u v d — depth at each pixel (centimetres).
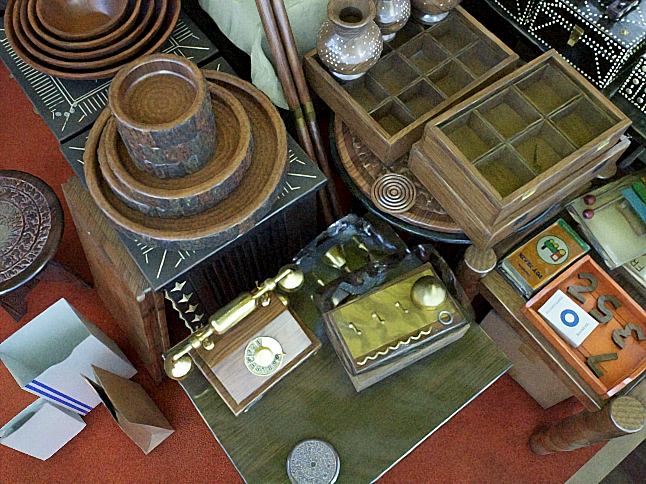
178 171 100.7
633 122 118.0
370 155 118.6
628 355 110.5
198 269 109.7
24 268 129.2
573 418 120.2
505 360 111.7
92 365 124.3
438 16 122.0
